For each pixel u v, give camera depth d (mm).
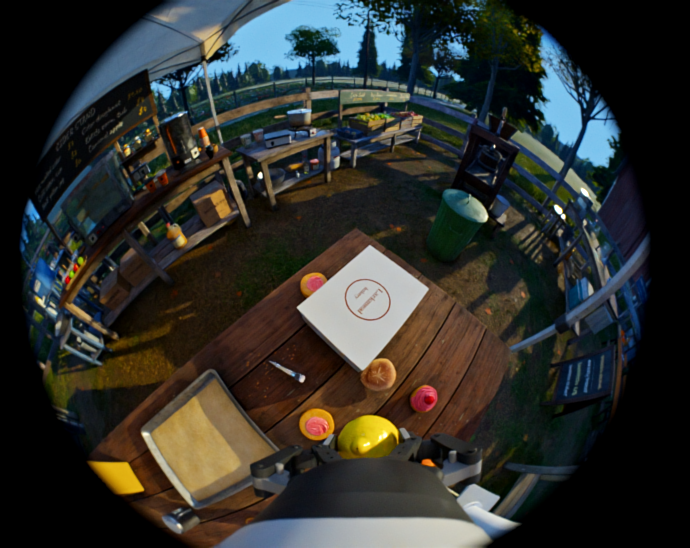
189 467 209
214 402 340
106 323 1003
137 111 664
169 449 224
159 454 197
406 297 439
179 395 313
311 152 3085
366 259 501
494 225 2121
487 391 351
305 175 2228
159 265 1445
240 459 263
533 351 1131
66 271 488
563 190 4204
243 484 211
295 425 336
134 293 1246
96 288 1031
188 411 312
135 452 161
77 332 562
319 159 2493
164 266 1439
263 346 443
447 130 3170
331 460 75
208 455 250
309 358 431
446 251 1628
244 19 361
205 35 533
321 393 384
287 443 308
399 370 413
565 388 617
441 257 1713
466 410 332
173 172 1190
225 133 4378
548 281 1585
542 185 2167
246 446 287
